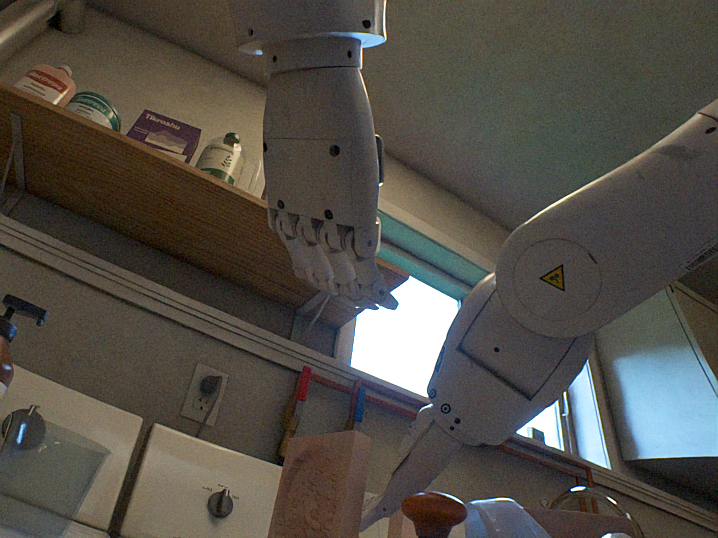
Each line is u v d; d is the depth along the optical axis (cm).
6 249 80.2
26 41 122.1
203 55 151.1
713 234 18.7
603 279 21.7
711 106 19.3
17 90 74.7
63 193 95.7
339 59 19.5
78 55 128.5
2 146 87.2
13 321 74.4
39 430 52.6
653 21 102.0
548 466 102.1
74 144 81.8
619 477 113.6
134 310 84.7
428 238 149.3
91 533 38.7
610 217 21.1
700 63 106.7
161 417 76.6
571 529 44.4
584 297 22.7
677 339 134.9
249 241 93.1
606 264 21.5
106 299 83.6
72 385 73.3
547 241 23.8
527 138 141.3
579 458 110.6
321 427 87.5
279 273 99.8
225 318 89.5
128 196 90.9
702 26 100.5
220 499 56.7
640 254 20.3
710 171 18.2
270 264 97.8
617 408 145.0
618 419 143.0
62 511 47.7
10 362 38.1
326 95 19.9
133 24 146.4
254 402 84.8
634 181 20.6
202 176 81.2
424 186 165.3
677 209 19.1
